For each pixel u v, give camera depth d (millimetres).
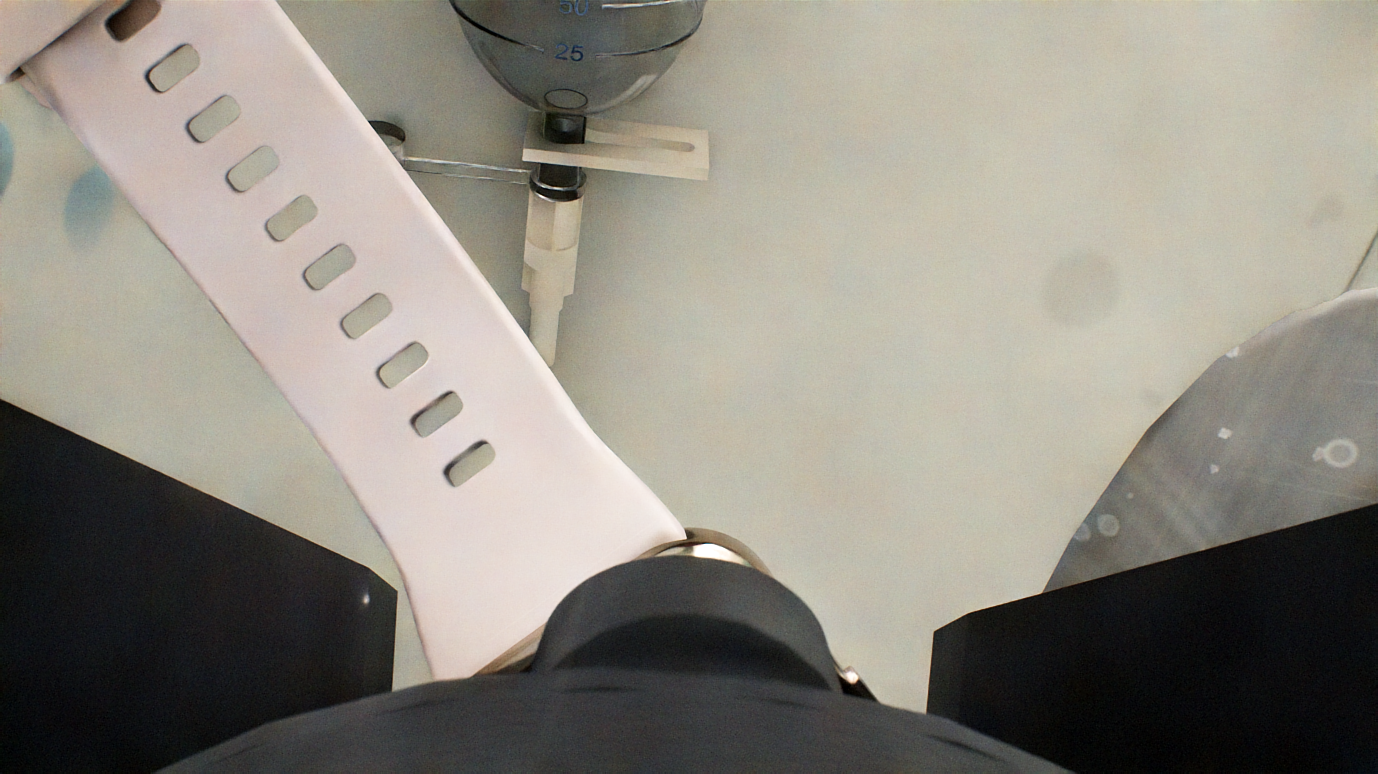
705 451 277
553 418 137
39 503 81
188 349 266
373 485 139
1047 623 115
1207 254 268
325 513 277
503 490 137
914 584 288
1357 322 272
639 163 240
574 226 251
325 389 140
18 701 81
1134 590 102
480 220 260
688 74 253
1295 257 269
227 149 136
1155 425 279
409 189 138
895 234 264
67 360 265
